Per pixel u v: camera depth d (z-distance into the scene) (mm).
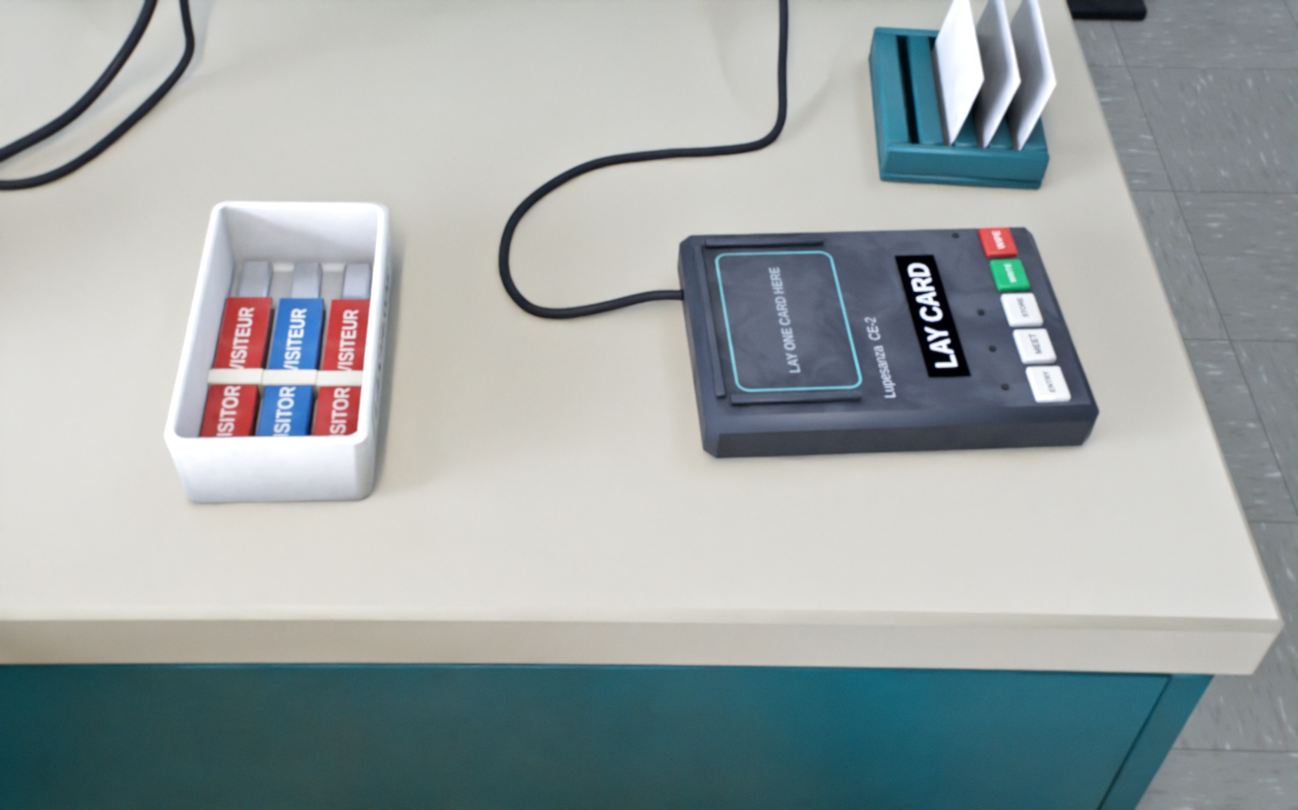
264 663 606
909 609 592
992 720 648
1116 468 646
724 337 649
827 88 814
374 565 593
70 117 748
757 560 604
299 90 789
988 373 643
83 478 615
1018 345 653
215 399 627
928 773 682
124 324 672
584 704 633
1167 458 651
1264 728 1662
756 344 648
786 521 618
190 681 612
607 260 716
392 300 691
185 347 611
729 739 657
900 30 815
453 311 688
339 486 603
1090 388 646
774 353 645
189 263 700
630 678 618
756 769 677
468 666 610
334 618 580
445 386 657
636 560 601
